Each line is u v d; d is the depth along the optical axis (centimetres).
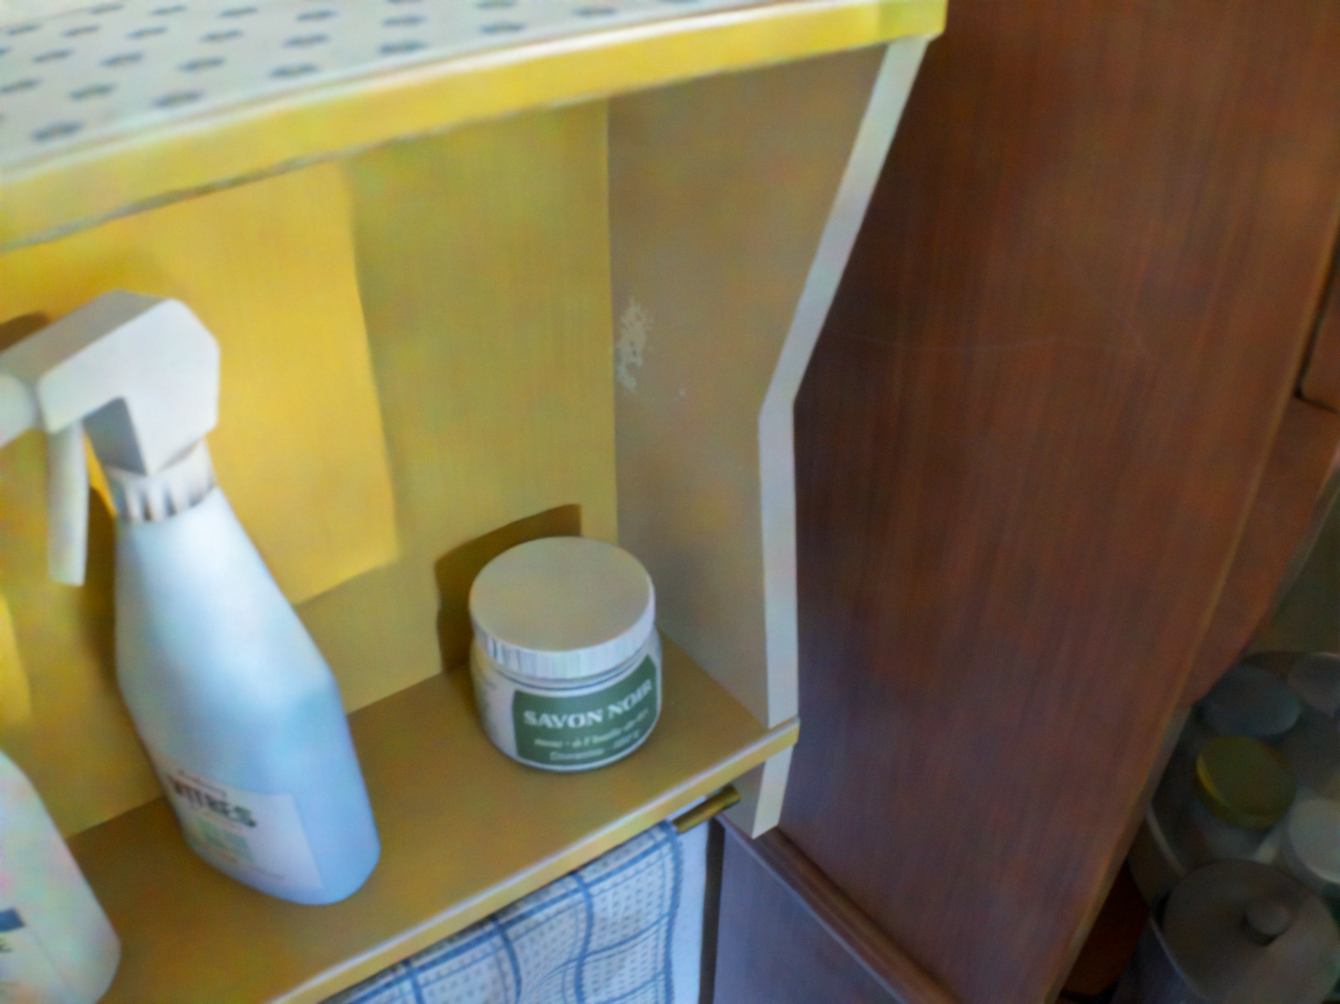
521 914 54.6
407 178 44.5
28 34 31.5
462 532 55.5
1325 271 31.9
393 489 51.8
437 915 47.2
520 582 53.0
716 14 29.1
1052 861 52.6
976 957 60.7
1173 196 35.6
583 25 27.8
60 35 30.8
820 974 77.5
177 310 35.2
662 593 60.3
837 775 66.4
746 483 50.0
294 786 42.4
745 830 62.2
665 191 47.1
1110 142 36.8
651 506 57.9
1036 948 55.8
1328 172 30.6
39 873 38.3
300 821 43.5
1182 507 39.8
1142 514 41.5
